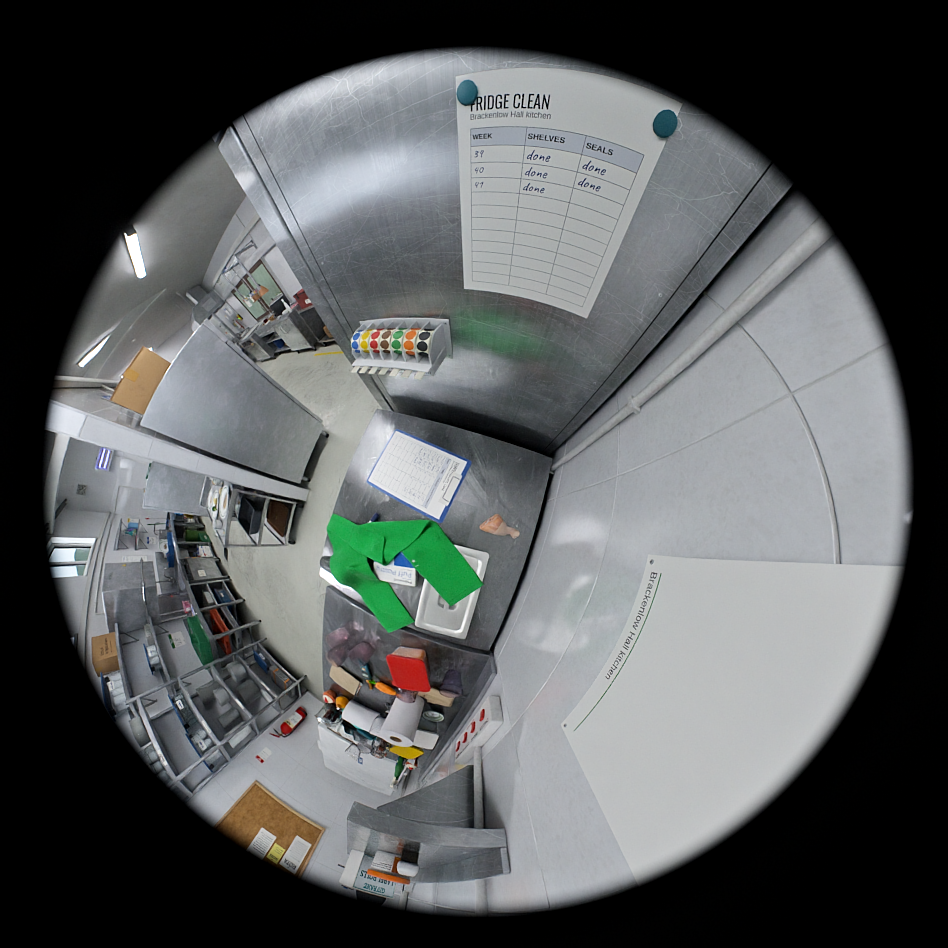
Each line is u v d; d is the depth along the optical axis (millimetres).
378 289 212
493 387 468
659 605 113
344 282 179
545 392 419
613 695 85
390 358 345
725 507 73
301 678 804
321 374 1801
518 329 274
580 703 112
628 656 110
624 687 82
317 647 1068
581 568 315
